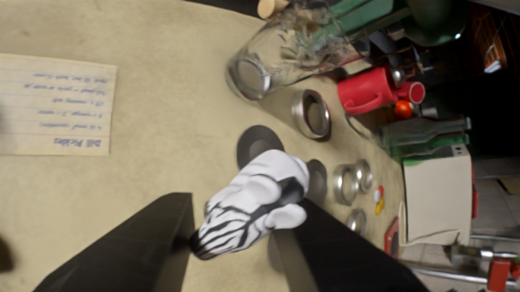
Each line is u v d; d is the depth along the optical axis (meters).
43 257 0.078
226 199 0.070
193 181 0.162
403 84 0.599
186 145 0.162
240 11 1.357
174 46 0.161
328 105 0.321
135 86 0.137
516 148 1.341
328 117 0.289
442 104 1.961
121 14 0.128
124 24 0.130
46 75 0.091
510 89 1.292
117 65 0.127
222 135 0.186
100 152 0.116
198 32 0.178
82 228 0.100
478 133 1.660
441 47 6.053
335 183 0.297
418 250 0.606
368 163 0.376
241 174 0.108
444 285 0.401
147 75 0.144
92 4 0.111
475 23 2.744
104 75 0.120
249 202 0.062
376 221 0.423
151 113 0.145
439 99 1.980
